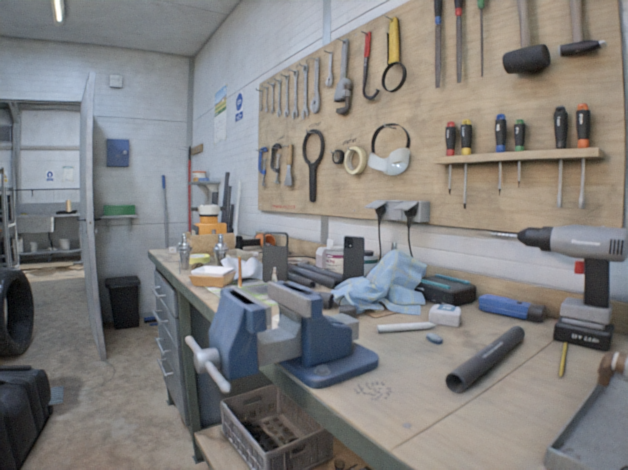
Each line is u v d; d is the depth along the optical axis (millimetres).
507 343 589
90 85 2071
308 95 1596
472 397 466
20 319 2438
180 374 1386
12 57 2343
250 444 1156
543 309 738
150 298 3279
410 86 1105
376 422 418
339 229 1494
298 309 516
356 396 481
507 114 847
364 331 731
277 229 1951
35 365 2066
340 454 1290
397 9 1118
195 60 3245
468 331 719
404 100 1131
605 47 627
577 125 675
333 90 1440
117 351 2458
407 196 1149
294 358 560
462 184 976
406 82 1118
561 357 567
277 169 1829
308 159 1622
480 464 329
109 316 3058
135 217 3139
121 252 3089
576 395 439
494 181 894
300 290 549
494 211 899
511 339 604
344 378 523
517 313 777
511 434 374
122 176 3036
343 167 1415
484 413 424
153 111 3133
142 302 3236
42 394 1484
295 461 1151
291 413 1573
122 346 2555
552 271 795
